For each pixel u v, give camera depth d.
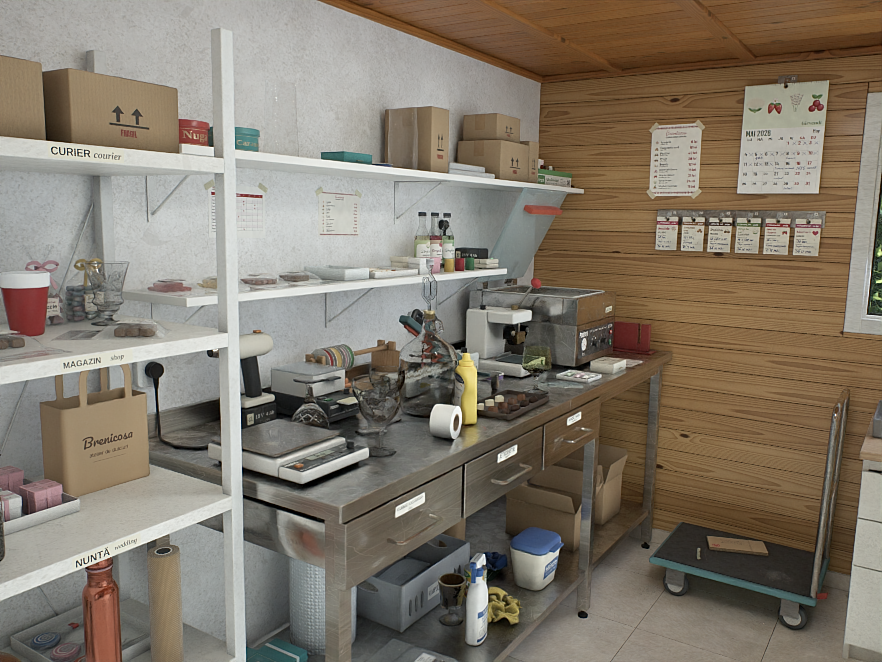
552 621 2.746
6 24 1.505
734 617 2.802
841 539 3.007
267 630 2.312
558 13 2.418
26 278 1.362
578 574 2.709
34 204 1.587
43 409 1.514
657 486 3.399
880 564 2.439
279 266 2.201
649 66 3.190
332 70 2.307
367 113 2.466
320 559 1.540
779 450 3.096
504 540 2.982
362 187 2.482
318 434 1.724
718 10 2.345
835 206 2.882
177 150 1.442
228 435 1.522
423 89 2.714
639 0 2.257
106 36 1.684
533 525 2.975
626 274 3.364
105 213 1.676
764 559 2.942
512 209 3.373
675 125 3.170
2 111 1.166
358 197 2.468
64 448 1.486
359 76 2.415
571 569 2.746
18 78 1.181
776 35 2.638
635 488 3.458
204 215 1.958
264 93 2.088
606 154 3.348
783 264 3.006
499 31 2.666
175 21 1.828
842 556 3.013
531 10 2.389
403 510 1.630
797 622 2.705
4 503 1.338
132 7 1.730
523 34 2.700
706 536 3.123
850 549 2.994
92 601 1.385
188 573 2.031
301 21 2.178
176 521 1.429
